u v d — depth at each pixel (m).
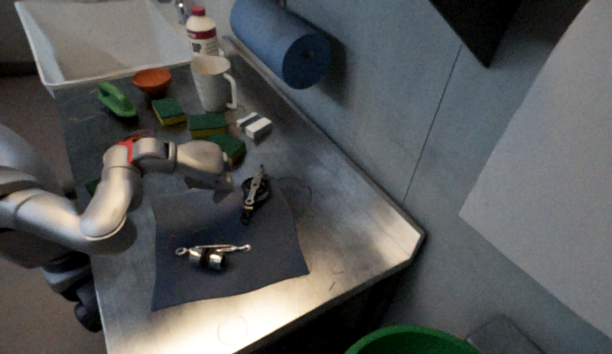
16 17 2.717
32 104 2.659
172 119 1.040
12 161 0.611
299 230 0.790
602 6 0.247
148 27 1.842
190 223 0.793
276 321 0.643
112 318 0.638
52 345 1.475
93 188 0.816
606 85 0.255
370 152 0.780
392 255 0.752
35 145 2.340
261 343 0.636
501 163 0.337
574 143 0.279
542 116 0.291
